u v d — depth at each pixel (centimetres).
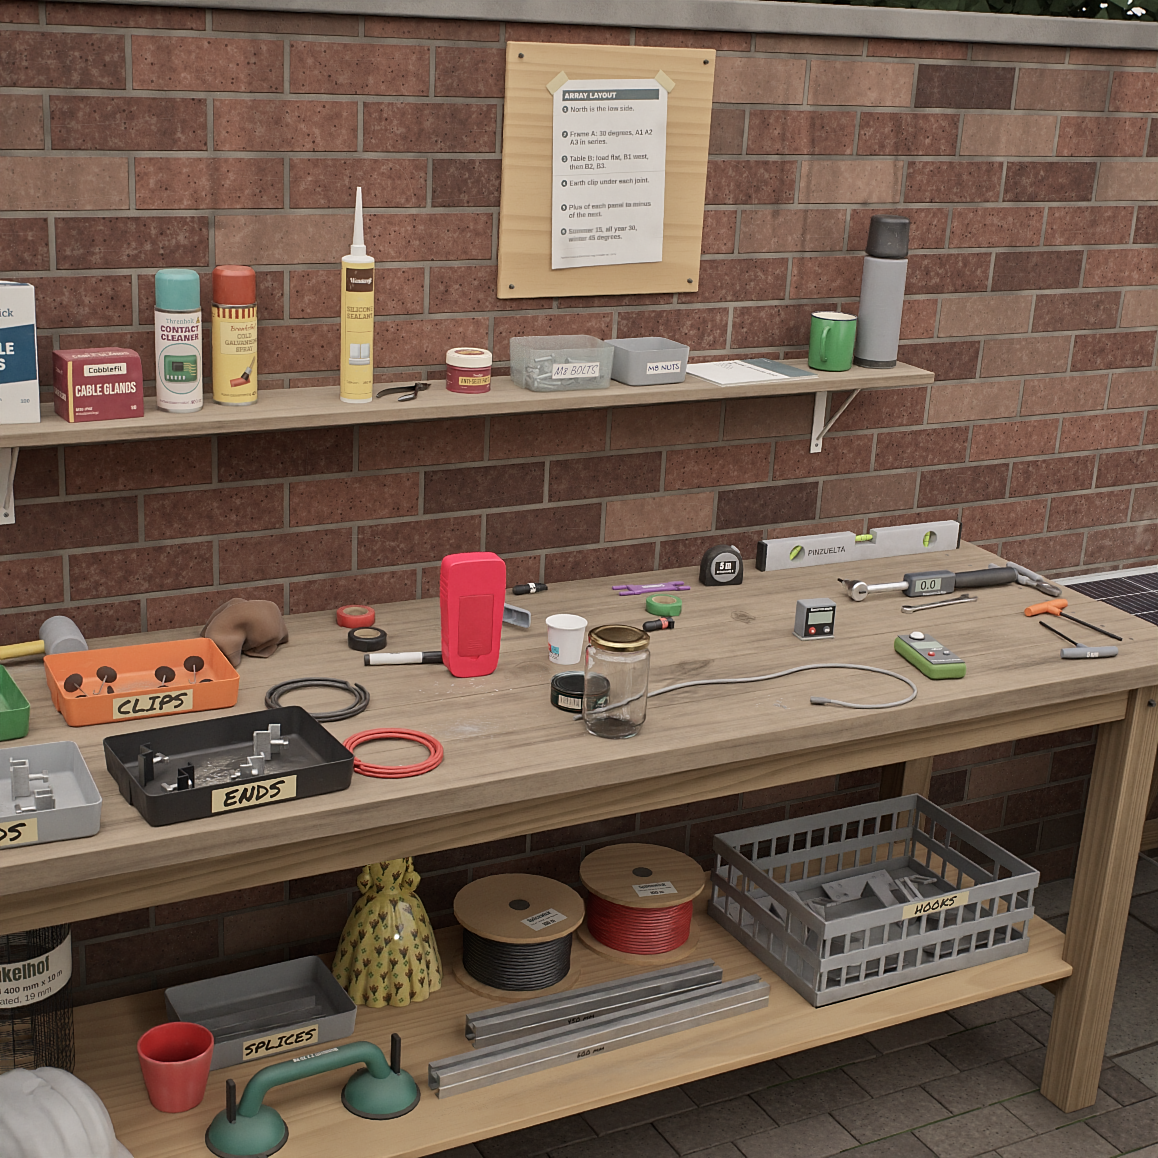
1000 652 281.8
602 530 309.3
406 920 284.0
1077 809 392.6
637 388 286.7
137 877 212.9
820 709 255.1
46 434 240.8
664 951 302.3
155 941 292.6
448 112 271.8
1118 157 338.9
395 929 283.1
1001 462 349.2
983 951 305.3
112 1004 280.3
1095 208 340.2
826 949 286.9
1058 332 345.6
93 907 211.4
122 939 289.6
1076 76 327.9
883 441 333.2
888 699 260.2
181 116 252.9
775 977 298.6
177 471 269.1
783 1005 290.4
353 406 264.2
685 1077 270.8
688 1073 270.9
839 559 322.0
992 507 351.8
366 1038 275.0
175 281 248.3
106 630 271.7
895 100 310.4
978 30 311.7
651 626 281.5
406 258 276.0
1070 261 341.4
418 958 284.6
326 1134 251.8
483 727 242.6
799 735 249.2
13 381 241.7
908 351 329.3
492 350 288.2
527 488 299.4
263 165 260.7
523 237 283.1
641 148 288.0
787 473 324.8
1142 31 329.5
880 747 265.1
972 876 321.4
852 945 301.3
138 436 247.0
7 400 242.2
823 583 310.5
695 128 291.8
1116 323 352.2
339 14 259.2
